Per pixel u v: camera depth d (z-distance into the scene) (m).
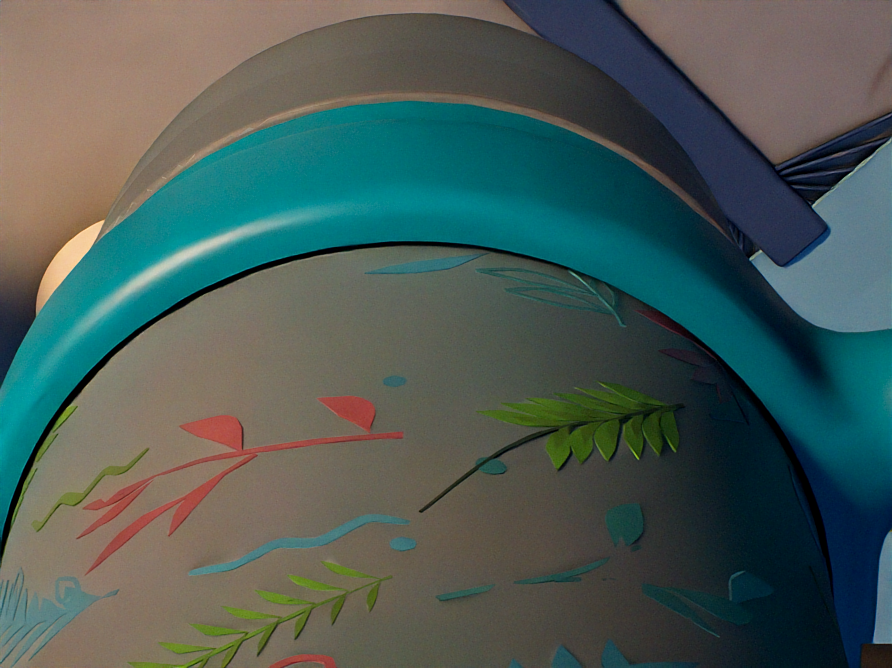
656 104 0.550
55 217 0.544
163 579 0.123
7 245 0.546
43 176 0.536
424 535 0.120
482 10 0.531
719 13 0.543
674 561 0.125
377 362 0.140
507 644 0.111
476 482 0.126
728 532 0.134
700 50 0.548
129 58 0.521
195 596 0.120
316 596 0.115
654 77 0.545
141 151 0.537
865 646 0.102
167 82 0.527
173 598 0.121
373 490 0.125
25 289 0.555
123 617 0.122
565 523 0.124
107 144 0.534
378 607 0.113
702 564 0.127
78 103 0.526
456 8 0.529
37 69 0.519
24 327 0.562
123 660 0.117
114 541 0.132
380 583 0.116
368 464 0.128
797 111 0.565
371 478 0.127
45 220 0.544
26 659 0.129
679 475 0.136
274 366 0.142
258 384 0.141
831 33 0.552
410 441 0.130
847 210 0.583
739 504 0.139
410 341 0.142
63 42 0.516
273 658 0.111
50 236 0.547
